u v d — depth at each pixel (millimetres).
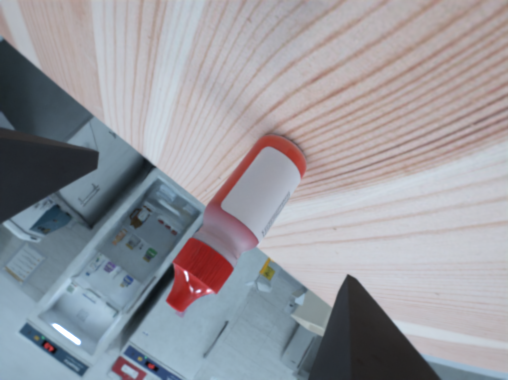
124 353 2194
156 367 2253
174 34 138
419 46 82
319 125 132
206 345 2425
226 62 134
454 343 236
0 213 72
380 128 114
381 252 188
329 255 239
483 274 145
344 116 120
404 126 107
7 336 2414
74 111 1268
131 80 197
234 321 3204
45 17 193
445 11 71
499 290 147
